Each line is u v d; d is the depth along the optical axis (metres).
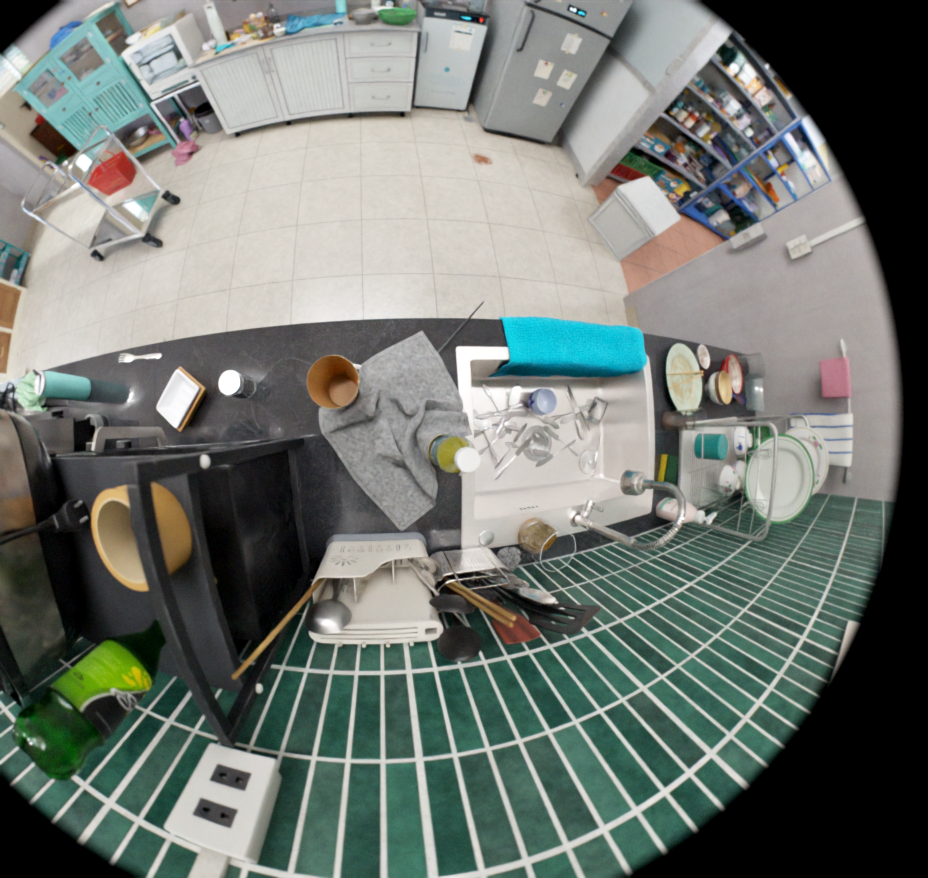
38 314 1.522
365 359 0.630
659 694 0.149
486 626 0.410
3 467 0.137
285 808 0.101
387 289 1.510
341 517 0.618
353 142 1.556
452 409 0.609
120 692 0.107
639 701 0.156
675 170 1.184
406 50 0.931
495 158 1.553
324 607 0.378
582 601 0.414
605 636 0.301
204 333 1.504
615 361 0.622
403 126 1.564
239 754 0.139
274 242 1.523
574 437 0.832
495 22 0.701
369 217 1.528
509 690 0.257
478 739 0.189
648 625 0.281
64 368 0.632
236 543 0.342
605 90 0.826
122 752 0.095
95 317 1.513
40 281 1.536
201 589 0.230
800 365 0.354
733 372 0.596
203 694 0.149
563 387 0.837
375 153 1.551
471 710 0.236
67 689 0.071
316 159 1.549
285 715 0.232
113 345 1.504
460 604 0.334
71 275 1.532
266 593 0.384
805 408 0.341
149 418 0.626
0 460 0.135
